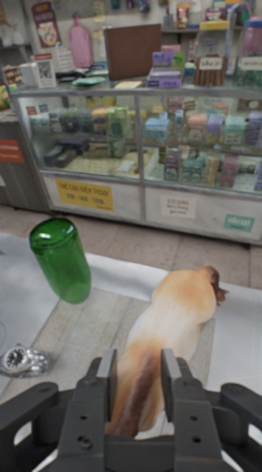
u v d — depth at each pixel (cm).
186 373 11.8
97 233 175.8
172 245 161.3
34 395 9.1
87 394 9.2
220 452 5.7
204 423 6.8
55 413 9.1
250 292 45.6
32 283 51.4
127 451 6.5
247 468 7.9
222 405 9.1
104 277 51.2
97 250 163.5
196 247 158.3
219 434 8.9
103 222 184.2
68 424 6.8
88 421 7.0
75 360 38.9
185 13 178.2
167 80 101.2
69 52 229.2
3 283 52.0
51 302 47.7
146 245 163.2
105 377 10.8
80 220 188.2
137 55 116.9
